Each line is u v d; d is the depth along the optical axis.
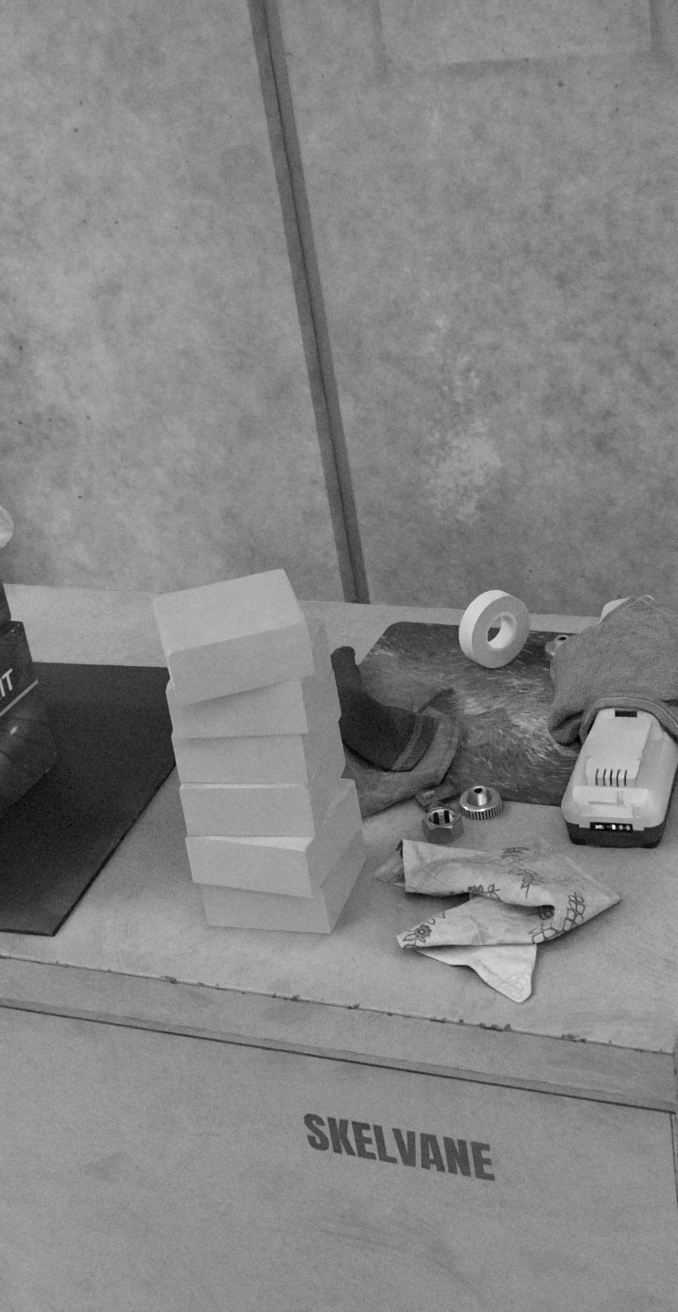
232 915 1.481
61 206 2.265
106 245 2.269
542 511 2.229
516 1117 1.395
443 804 1.598
